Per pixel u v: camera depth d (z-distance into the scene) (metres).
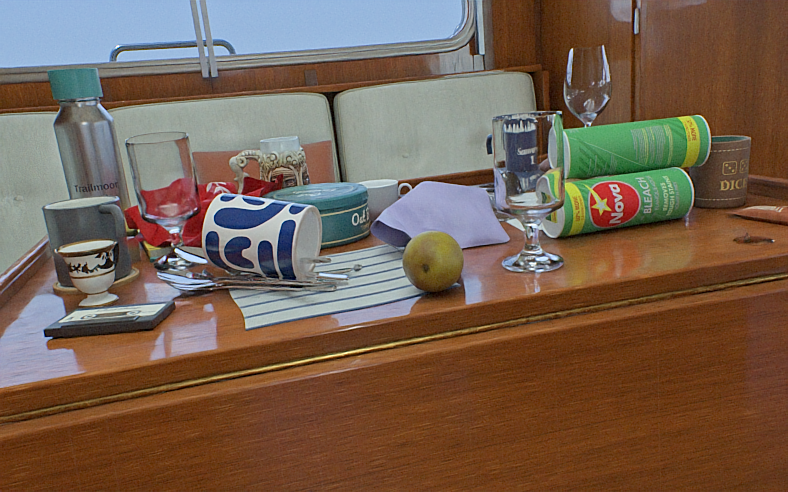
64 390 0.573
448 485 0.653
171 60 1.884
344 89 1.934
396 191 1.055
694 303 0.683
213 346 0.606
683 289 0.706
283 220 0.719
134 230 1.090
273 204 0.738
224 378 0.598
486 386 0.641
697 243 0.785
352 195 0.921
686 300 0.690
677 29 1.696
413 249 0.667
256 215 0.726
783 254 0.728
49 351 0.634
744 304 0.695
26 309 0.768
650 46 1.688
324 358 0.617
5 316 0.750
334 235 0.914
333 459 0.617
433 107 1.959
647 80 1.705
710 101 1.760
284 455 0.604
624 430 0.691
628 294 0.691
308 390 0.597
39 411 0.566
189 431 0.578
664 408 0.697
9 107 1.820
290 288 0.741
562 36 2.009
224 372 0.603
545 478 0.679
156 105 1.805
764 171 1.843
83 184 1.030
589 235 0.859
